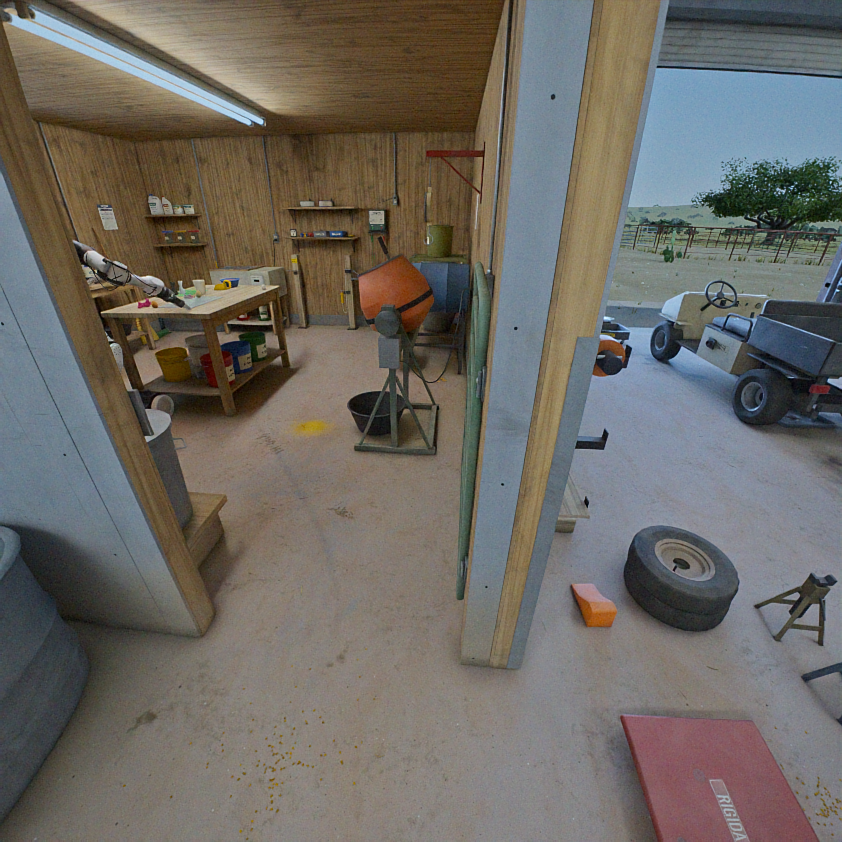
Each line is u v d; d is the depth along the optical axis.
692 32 3.721
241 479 2.306
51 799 0.975
